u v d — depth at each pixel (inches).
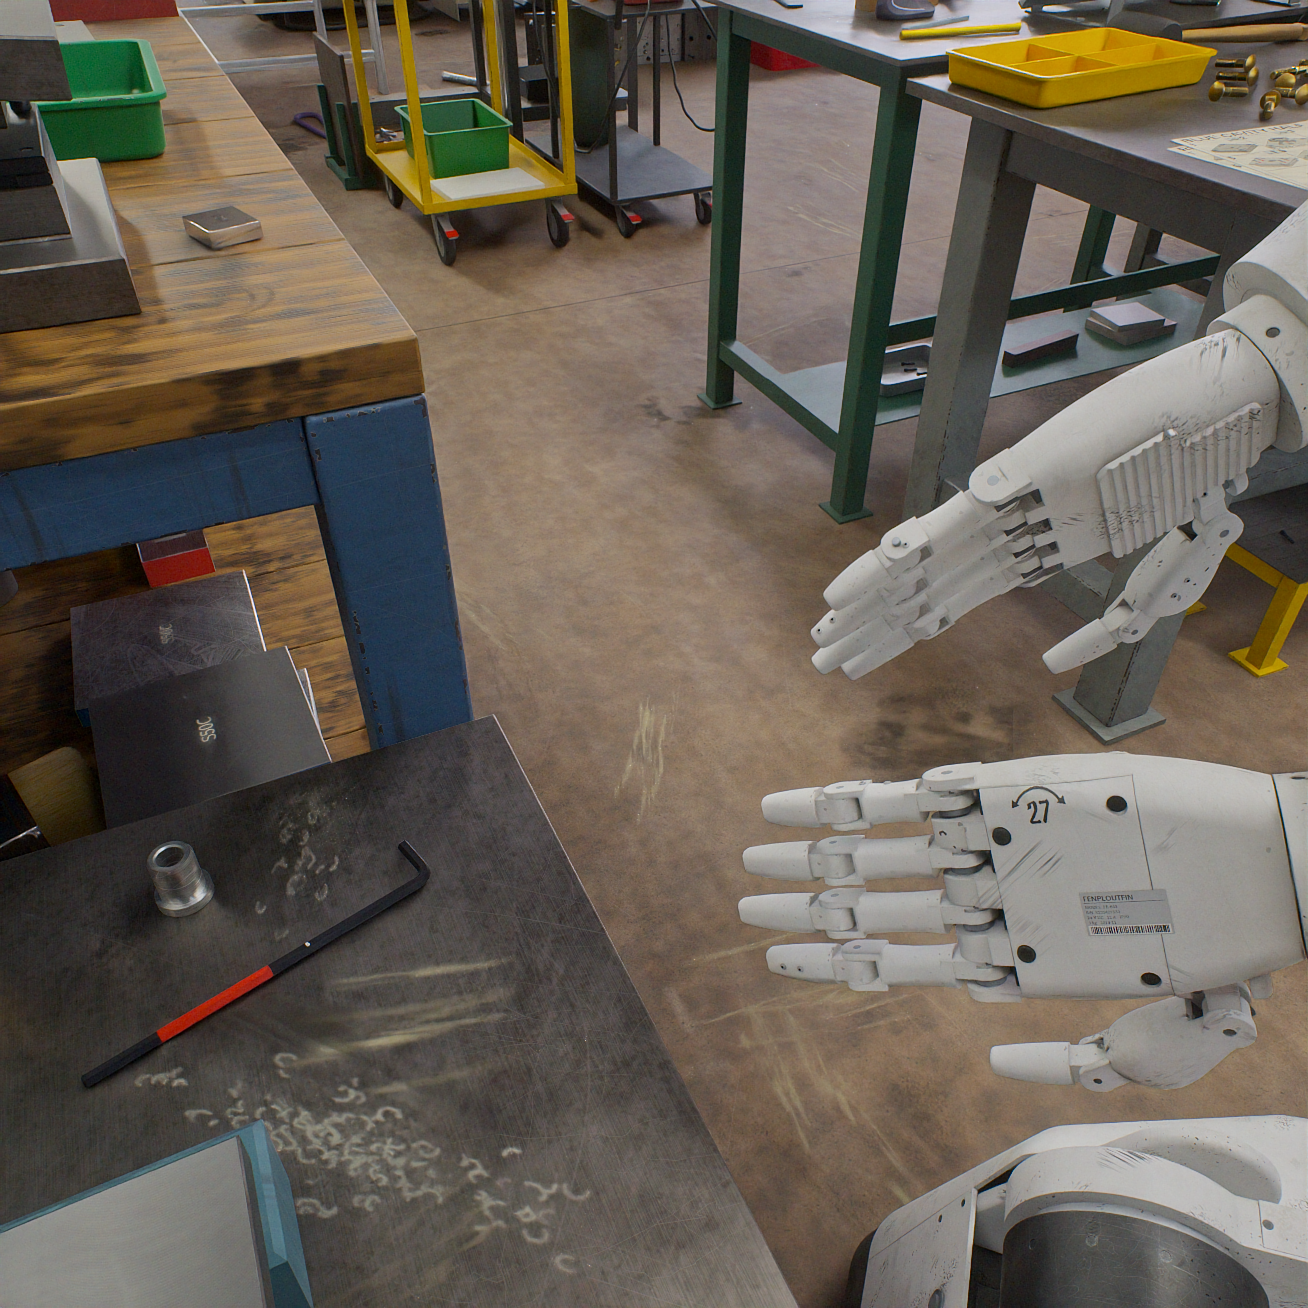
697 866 58.01
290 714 32.20
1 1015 18.07
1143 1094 48.09
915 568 15.37
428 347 110.45
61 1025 17.91
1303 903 11.68
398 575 22.93
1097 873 12.97
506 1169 16.01
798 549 81.59
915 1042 50.00
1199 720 66.74
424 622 23.93
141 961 18.84
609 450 93.64
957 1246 32.52
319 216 25.36
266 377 19.39
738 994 51.96
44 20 18.96
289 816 21.41
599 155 146.57
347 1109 16.74
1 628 38.72
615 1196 15.70
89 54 32.83
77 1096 16.96
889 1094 48.06
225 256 23.45
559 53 120.05
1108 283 83.18
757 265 128.11
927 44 65.42
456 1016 17.95
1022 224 64.41
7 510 19.03
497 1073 17.17
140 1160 16.18
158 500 20.03
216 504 20.54
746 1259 15.04
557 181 132.77
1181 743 65.18
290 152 165.68
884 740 65.44
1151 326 94.97
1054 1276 26.08
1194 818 12.35
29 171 19.97
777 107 186.23
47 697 35.84
